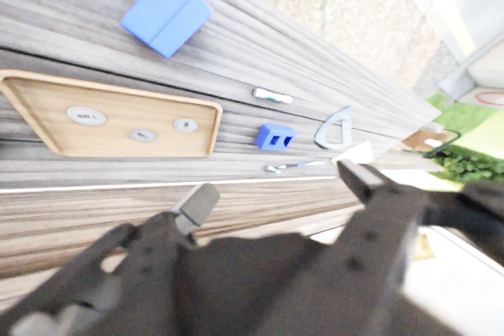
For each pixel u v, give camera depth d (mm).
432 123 1314
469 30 1129
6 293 121
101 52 134
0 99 139
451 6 949
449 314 240
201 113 202
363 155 480
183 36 110
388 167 951
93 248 65
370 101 290
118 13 120
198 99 185
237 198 333
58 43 123
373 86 261
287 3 718
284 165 389
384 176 70
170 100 177
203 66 165
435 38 1104
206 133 231
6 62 123
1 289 122
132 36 132
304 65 197
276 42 167
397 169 986
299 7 742
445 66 1364
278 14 149
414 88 1481
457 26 1073
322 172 500
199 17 105
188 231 84
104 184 260
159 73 158
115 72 148
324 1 752
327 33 870
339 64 210
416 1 869
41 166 201
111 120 176
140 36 104
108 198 250
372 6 829
